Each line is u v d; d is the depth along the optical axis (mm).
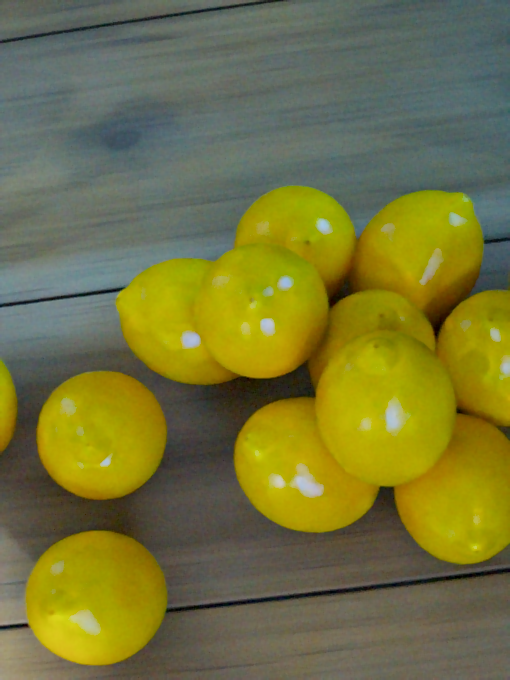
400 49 921
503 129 887
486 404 758
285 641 775
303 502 744
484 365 745
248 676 770
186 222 889
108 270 882
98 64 946
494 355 743
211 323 736
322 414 711
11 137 932
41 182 914
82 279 882
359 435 697
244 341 730
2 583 809
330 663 767
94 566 727
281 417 747
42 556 748
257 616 783
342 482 746
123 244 888
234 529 804
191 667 776
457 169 879
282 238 791
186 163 906
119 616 725
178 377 810
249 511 808
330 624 775
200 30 947
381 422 692
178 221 890
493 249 854
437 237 786
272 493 745
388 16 933
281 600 785
